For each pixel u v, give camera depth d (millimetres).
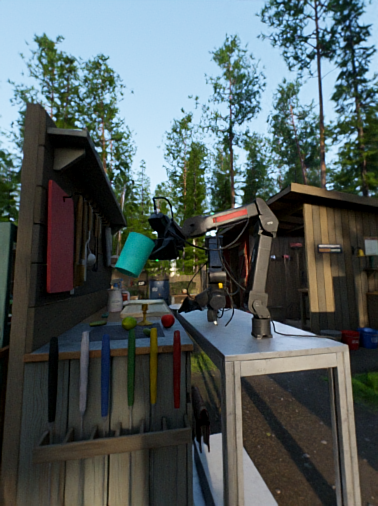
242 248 6201
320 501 1178
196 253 16839
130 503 731
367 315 3994
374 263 4132
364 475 1327
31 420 708
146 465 750
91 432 733
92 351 745
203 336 807
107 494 724
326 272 3945
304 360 643
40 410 715
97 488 720
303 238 6561
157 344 770
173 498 754
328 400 2135
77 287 1097
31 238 763
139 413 763
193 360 3206
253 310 765
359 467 1383
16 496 684
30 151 791
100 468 727
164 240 682
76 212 1154
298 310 6300
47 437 700
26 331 733
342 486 648
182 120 23270
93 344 808
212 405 2074
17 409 705
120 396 759
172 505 751
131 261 599
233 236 7412
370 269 3952
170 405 782
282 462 1428
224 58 20475
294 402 2109
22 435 700
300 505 1159
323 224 4035
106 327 1087
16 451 693
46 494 695
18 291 740
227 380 592
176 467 707
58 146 885
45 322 820
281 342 711
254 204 809
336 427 664
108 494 725
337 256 4017
